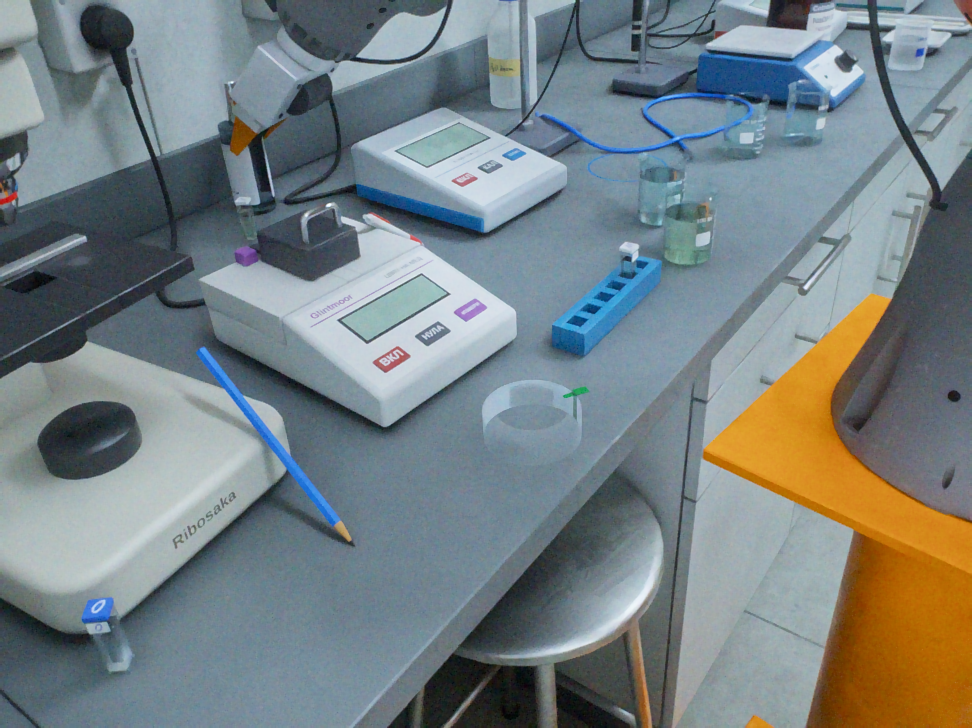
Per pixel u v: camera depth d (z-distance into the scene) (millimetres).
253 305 686
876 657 780
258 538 559
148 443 569
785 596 1624
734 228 913
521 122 1090
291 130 1111
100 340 785
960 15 1642
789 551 1718
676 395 705
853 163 1048
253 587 524
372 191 998
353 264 737
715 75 1281
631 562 922
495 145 1018
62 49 823
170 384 627
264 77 871
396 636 487
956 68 1355
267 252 736
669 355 715
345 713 448
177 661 481
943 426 610
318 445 638
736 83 1268
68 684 473
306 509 580
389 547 546
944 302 597
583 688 1244
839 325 840
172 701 460
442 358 666
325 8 826
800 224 912
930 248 609
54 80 865
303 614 504
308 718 447
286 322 665
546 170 986
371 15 839
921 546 595
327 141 1167
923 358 618
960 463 605
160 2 932
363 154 980
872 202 1359
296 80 865
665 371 695
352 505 581
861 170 1028
